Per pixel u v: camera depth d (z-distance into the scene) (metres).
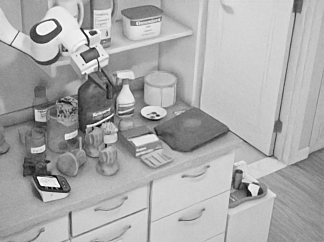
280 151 4.275
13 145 2.674
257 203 3.153
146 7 2.792
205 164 2.755
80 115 2.751
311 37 3.806
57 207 2.331
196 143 2.698
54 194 2.352
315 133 4.317
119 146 2.707
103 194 2.434
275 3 3.900
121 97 2.870
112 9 2.879
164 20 2.951
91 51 2.140
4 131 2.766
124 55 3.038
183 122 2.826
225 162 2.832
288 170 4.220
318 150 4.453
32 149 2.537
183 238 2.897
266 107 4.220
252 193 3.155
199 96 3.474
